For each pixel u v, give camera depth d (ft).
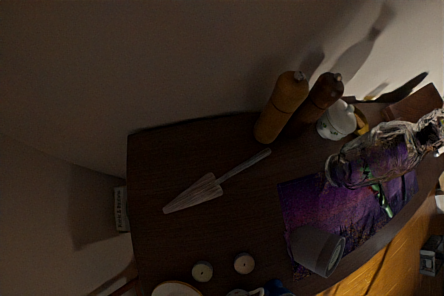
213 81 0.807
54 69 0.392
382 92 1.131
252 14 0.464
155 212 0.876
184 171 0.973
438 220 2.680
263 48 0.634
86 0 0.242
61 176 1.173
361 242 0.777
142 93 0.762
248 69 0.760
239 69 0.752
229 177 0.967
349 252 0.762
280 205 0.908
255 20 0.490
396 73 0.793
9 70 0.231
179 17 0.433
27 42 0.215
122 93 0.713
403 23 0.340
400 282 2.110
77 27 0.306
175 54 0.588
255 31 0.541
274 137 0.947
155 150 1.016
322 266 0.558
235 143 1.045
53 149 0.982
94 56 0.451
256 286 0.724
